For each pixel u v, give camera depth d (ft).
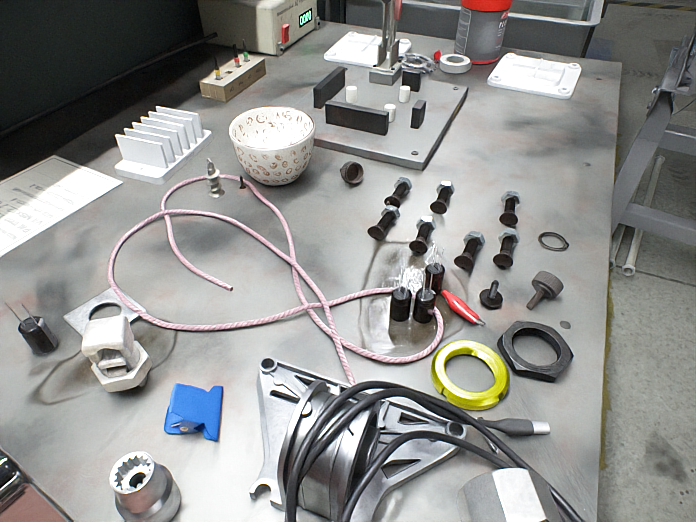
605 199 1.687
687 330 4.834
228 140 1.966
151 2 2.580
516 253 1.480
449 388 1.094
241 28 2.590
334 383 1.104
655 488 3.721
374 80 2.281
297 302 1.326
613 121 2.103
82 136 1.974
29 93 2.115
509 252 1.422
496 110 2.178
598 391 1.133
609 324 4.875
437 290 1.321
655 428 4.073
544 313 1.305
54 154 1.871
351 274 1.408
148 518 0.864
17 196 1.664
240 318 1.284
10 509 0.702
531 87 2.309
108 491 0.962
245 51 2.341
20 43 2.028
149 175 1.718
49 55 2.151
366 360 1.189
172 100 2.224
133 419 1.073
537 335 1.237
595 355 1.207
